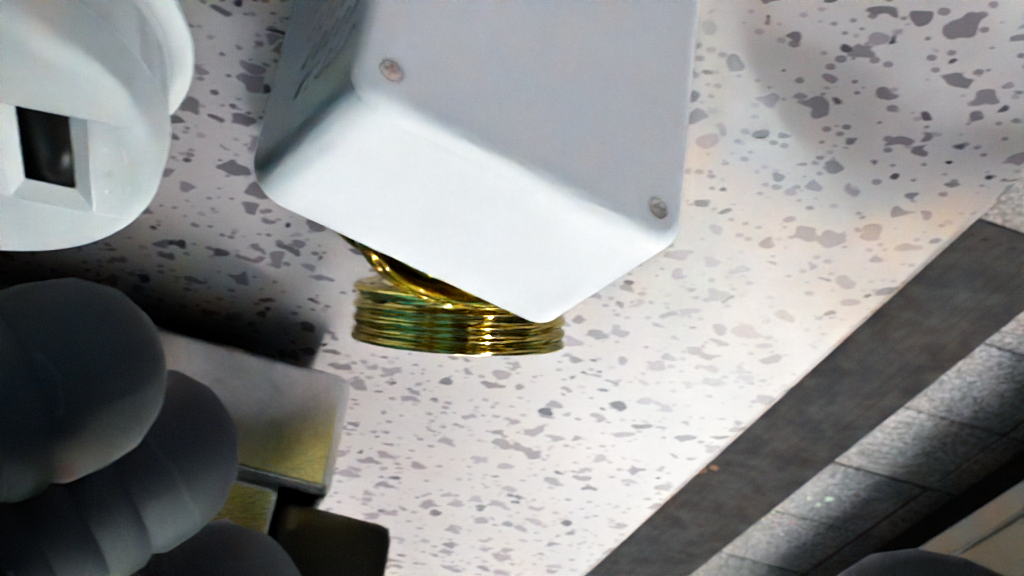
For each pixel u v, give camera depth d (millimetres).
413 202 268
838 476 2522
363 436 541
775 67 359
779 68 359
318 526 455
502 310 397
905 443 2405
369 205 270
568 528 583
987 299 2051
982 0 333
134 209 377
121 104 344
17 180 374
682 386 485
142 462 114
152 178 367
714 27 351
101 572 115
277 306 476
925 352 2177
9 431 92
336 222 276
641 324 458
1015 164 377
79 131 354
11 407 92
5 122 354
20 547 110
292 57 278
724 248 421
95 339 95
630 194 269
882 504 2585
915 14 339
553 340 408
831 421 2373
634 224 268
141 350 98
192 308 484
